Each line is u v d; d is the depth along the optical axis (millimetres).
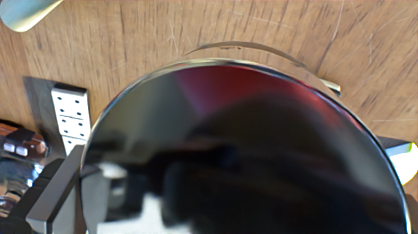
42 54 236
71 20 210
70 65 235
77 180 98
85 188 97
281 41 179
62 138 296
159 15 190
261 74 77
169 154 87
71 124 265
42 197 91
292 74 76
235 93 80
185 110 84
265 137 78
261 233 80
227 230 83
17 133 292
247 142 80
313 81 79
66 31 217
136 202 92
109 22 202
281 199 78
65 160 107
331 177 74
